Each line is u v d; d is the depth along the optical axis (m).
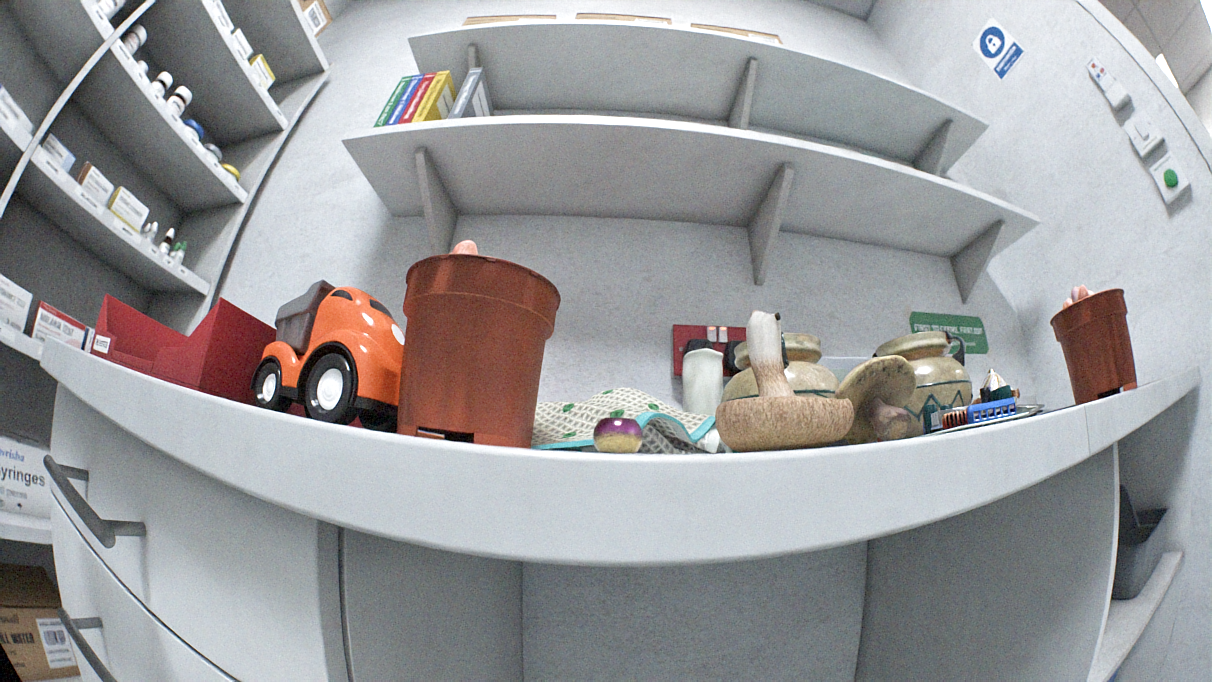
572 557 0.097
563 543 0.098
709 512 0.104
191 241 0.626
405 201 0.683
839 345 0.690
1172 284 0.246
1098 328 0.162
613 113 0.867
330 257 0.692
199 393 0.101
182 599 0.081
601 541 0.099
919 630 0.360
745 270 0.732
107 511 0.081
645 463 0.108
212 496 0.109
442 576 0.233
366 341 0.188
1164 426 0.236
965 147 0.796
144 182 0.472
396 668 0.142
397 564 0.174
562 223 0.744
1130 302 0.374
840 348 0.688
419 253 0.706
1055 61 0.455
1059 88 0.477
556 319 0.675
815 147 0.546
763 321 0.192
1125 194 0.355
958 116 0.706
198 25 0.361
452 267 0.173
